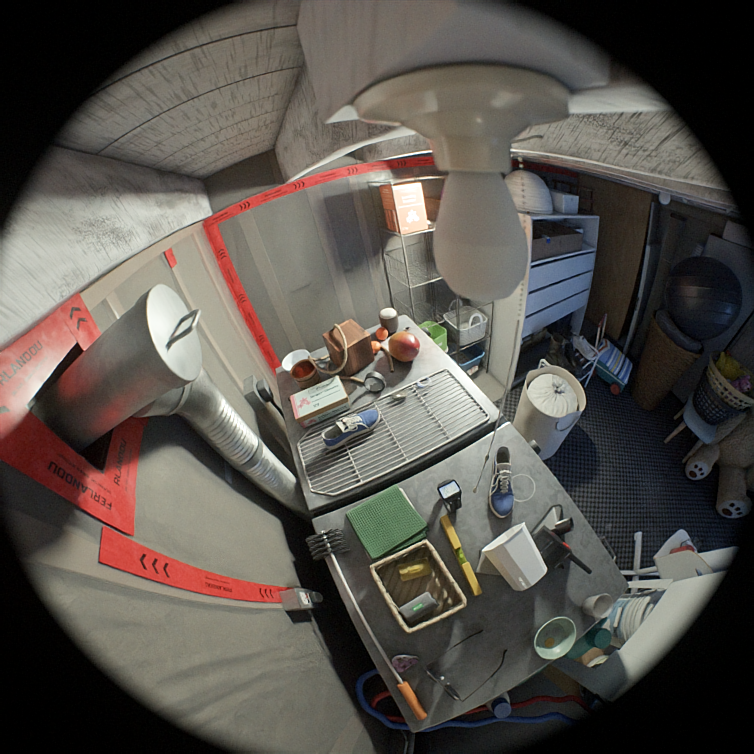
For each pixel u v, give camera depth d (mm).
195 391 351
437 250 139
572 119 214
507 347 1814
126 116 125
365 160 1121
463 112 63
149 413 245
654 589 365
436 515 610
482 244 115
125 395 173
